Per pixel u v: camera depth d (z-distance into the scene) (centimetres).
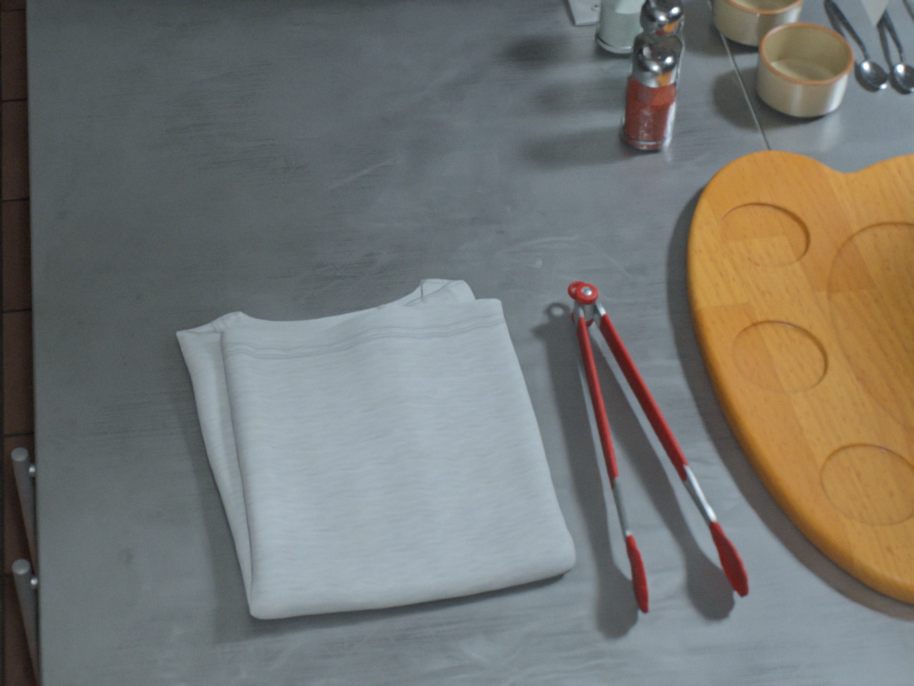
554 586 119.2
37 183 144.8
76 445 127.7
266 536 119.3
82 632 117.8
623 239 139.2
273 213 142.0
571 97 149.7
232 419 126.8
